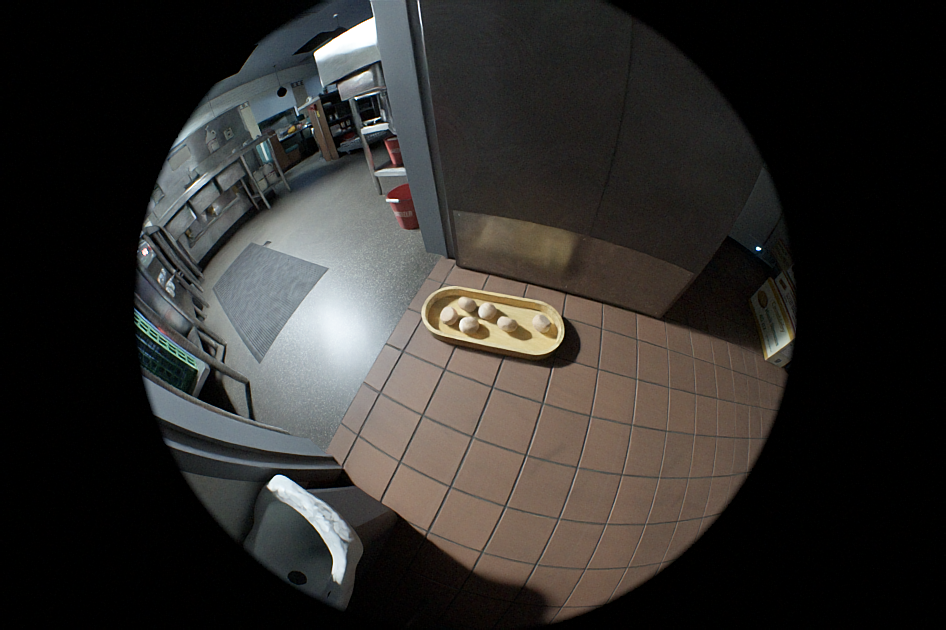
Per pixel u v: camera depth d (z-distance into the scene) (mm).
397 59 345
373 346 727
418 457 510
